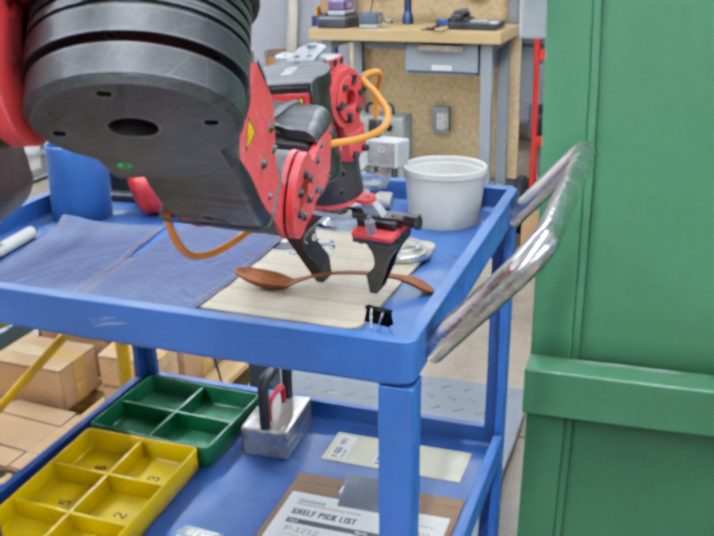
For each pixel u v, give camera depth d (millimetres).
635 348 1382
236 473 1207
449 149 4096
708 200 1268
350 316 818
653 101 1249
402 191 1181
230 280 902
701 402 1303
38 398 2220
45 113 349
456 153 4091
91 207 1114
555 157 1318
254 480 1191
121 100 340
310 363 735
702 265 1303
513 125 3958
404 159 840
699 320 1332
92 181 1105
